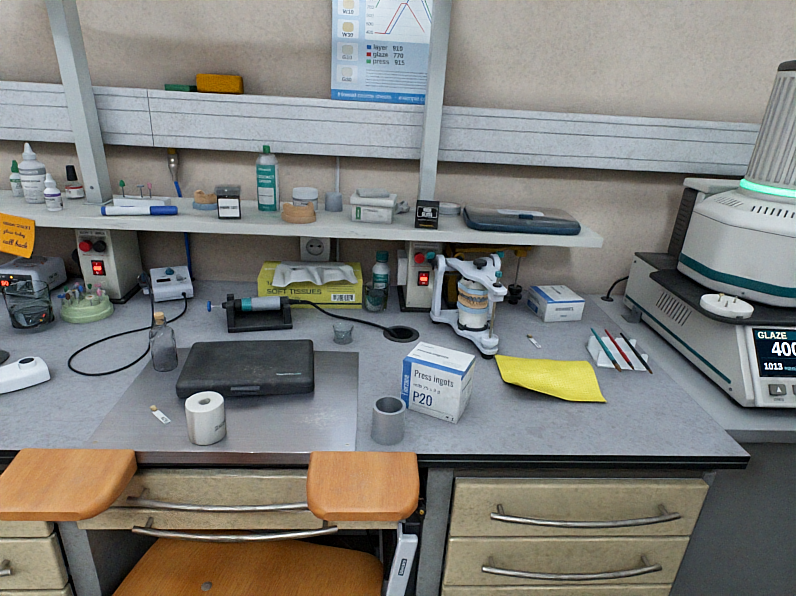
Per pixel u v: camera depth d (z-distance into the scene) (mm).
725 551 959
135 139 1078
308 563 896
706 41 1118
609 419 813
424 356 794
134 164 1154
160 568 858
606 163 1150
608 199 1245
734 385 875
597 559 843
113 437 707
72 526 784
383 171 1190
